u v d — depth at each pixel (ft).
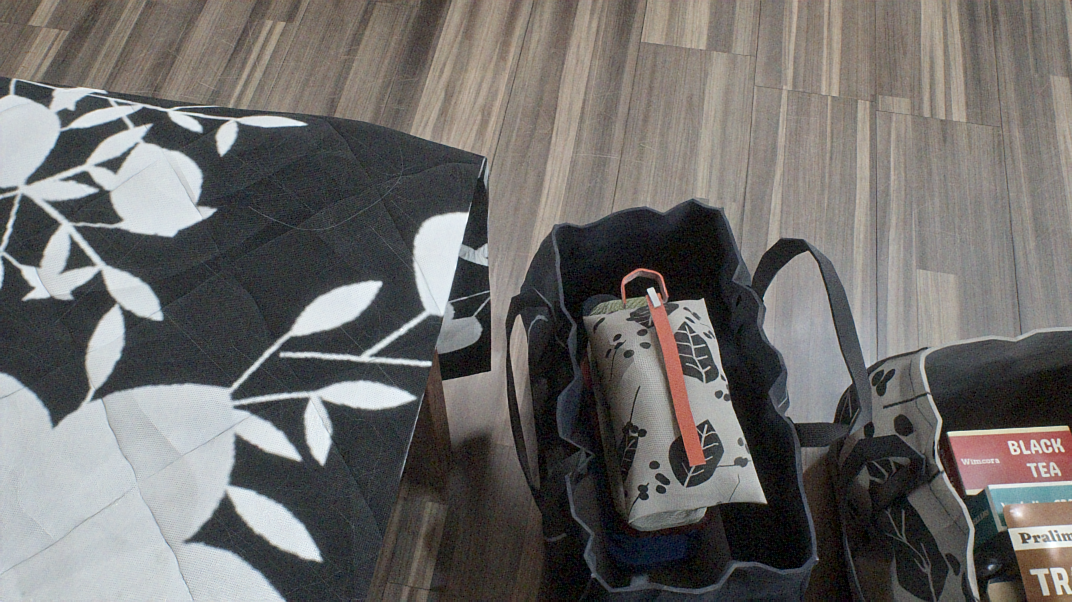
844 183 4.663
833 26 5.209
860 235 4.505
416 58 5.143
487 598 3.679
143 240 2.208
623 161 4.757
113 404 1.995
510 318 3.405
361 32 5.251
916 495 3.000
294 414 1.953
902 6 5.278
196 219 2.212
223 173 2.255
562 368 3.317
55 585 1.799
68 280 2.171
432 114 4.938
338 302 2.093
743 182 4.676
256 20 5.314
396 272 2.167
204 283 2.121
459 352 3.638
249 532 1.829
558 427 3.081
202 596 1.764
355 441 1.962
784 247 3.194
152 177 2.276
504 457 3.971
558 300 3.303
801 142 4.798
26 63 5.179
